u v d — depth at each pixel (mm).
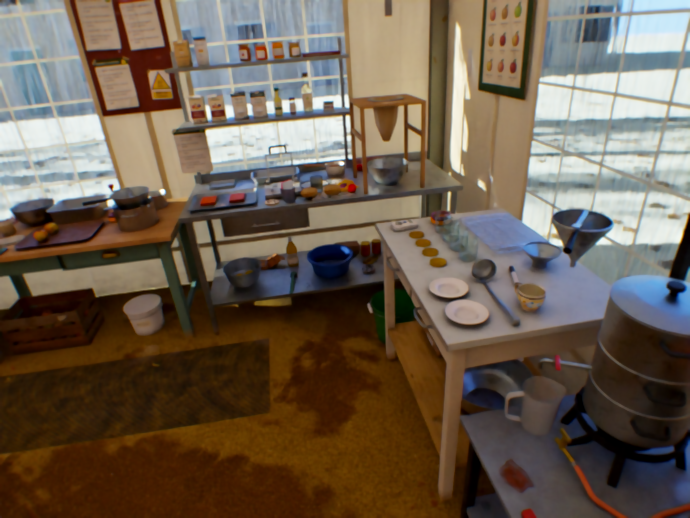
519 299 1387
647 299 991
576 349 1957
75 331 2749
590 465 1183
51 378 2535
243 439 2059
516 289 1457
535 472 1179
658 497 1084
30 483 1895
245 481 1856
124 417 2228
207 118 2689
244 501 1772
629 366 1008
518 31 2030
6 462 2003
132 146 2924
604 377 1086
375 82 2991
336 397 2266
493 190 2565
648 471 1151
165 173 3040
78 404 2329
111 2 2507
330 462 1916
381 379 2363
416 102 2336
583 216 1326
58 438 2122
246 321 2942
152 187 3073
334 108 2836
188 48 2475
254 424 2137
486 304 1450
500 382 1915
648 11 1330
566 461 1201
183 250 3327
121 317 3084
